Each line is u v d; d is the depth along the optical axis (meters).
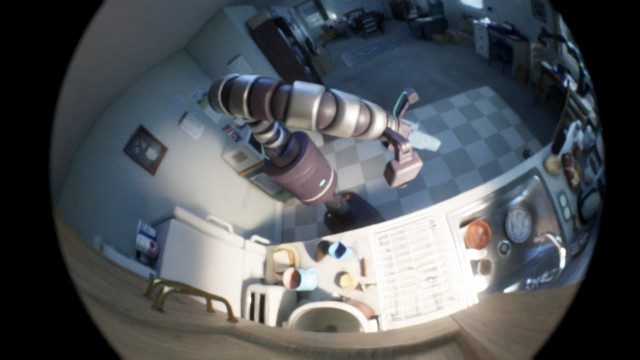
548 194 0.306
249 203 1.731
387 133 0.325
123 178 0.574
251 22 1.320
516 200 0.528
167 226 0.459
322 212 1.949
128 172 0.621
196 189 1.179
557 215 0.228
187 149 1.182
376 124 0.320
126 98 0.603
